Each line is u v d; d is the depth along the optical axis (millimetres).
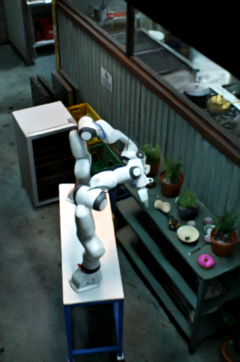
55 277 4199
